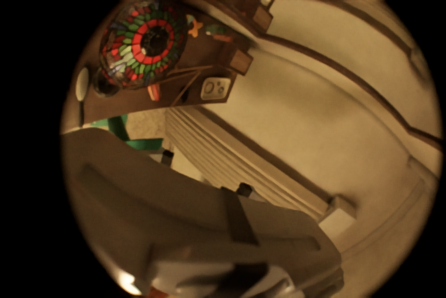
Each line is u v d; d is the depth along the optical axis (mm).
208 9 332
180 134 1375
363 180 755
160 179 59
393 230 515
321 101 802
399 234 410
